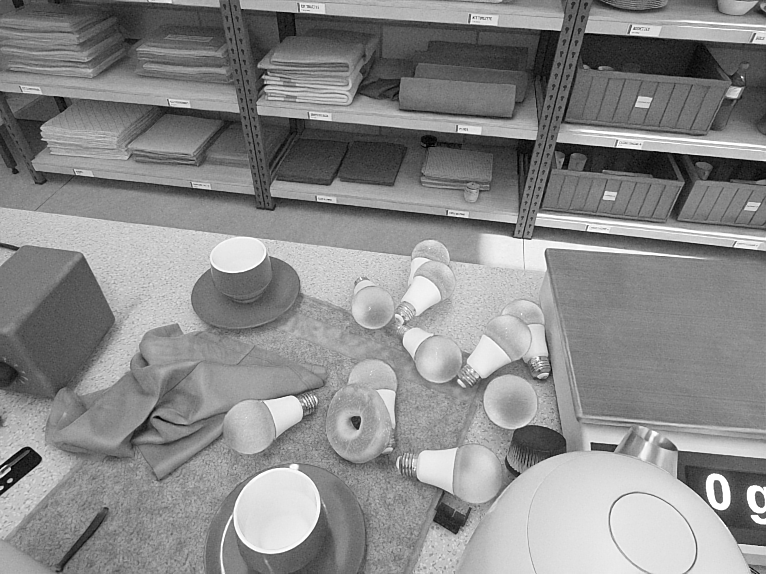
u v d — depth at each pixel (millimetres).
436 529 535
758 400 539
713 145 1927
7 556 367
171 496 552
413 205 2327
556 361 647
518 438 546
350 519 521
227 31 1940
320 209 2492
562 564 260
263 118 2852
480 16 1761
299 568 458
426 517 540
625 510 267
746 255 2285
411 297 698
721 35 1683
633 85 1882
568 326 611
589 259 700
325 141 2640
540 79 2420
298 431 611
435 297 709
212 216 2439
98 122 2540
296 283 767
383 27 2429
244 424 552
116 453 569
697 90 1854
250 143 2249
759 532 494
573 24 1732
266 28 2521
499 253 2271
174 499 550
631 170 2497
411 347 666
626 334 603
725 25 1664
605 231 2249
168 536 523
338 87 2063
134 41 2612
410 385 660
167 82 2251
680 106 1901
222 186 2435
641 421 521
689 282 670
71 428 570
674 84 1855
